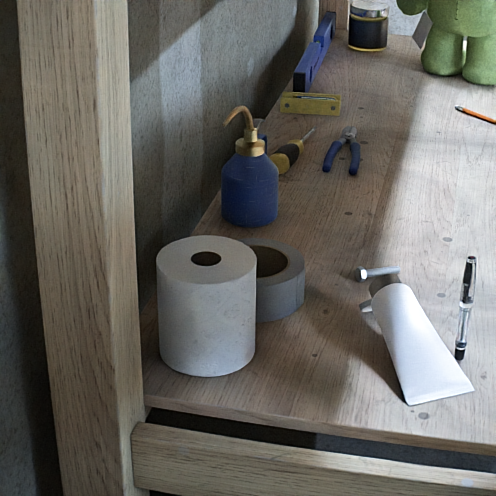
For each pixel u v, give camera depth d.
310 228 1.329
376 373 1.026
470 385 1.004
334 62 2.011
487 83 1.910
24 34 0.771
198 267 0.994
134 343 0.929
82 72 0.774
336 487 0.915
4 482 0.903
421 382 0.994
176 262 1.002
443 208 1.400
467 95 1.854
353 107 1.770
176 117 1.361
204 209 1.564
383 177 1.492
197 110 1.463
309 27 2.363
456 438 0.929
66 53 0.770
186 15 1.355
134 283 0.913
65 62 0.773
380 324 1.054
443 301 1.165
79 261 0.843
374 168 1.522
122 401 0.908
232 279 0.975
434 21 1.909
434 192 1.449
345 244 1.290
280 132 1.646
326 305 1.149
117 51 0.807
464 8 1.855
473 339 1.091
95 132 0.792
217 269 0.992
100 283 0.847
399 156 1.570
